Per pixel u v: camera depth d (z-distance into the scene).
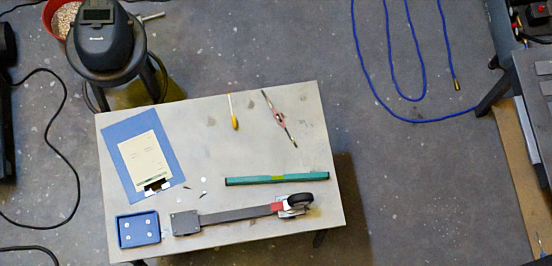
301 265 3.572
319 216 2.858
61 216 3.625
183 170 2.904
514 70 3.239
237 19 3.964
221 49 3.909
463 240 3.622
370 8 3.997
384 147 3.760
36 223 3.612
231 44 3.919
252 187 2.888
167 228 2.834
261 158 2.924
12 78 3.840
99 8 2.948
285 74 3.872
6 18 3.944
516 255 3.604
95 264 3.557
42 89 3.825
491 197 3.690
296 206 2.743
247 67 3.881
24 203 3.642
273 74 3.871
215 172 2.904
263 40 3.929
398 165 3.732
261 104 2.993
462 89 3.863
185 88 3.839
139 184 2.881
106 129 2.947
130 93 3.826
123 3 3.982
